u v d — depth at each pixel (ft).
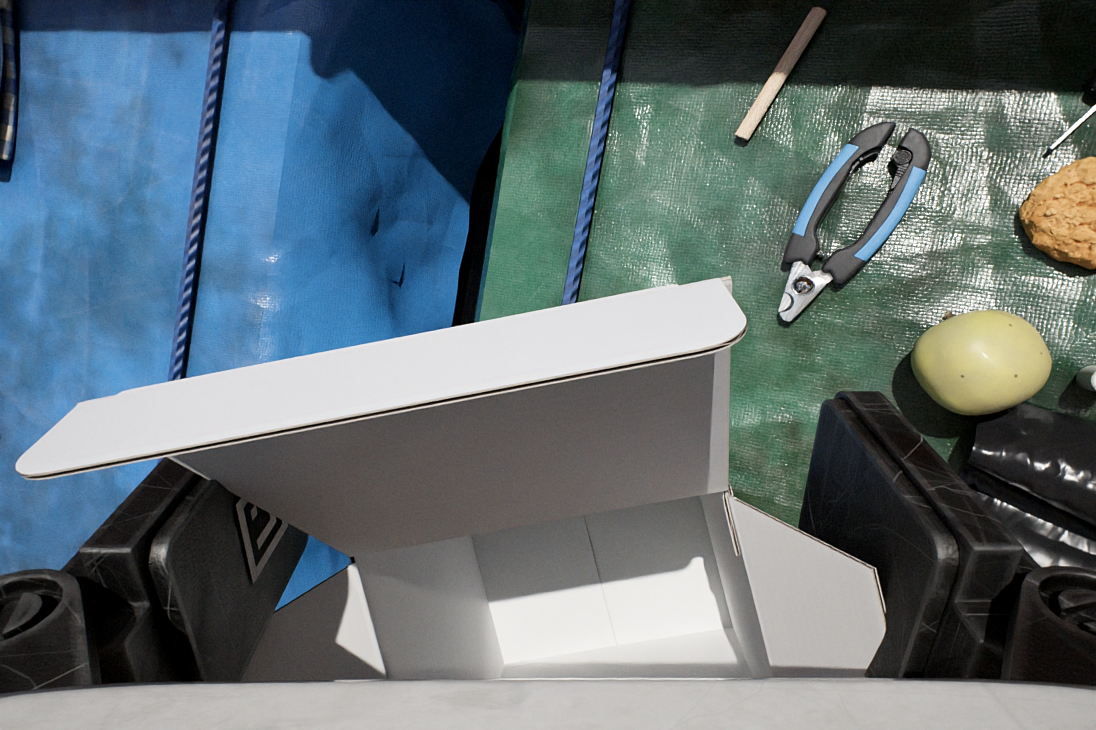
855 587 0.308
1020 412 1.406
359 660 0.397
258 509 0.330
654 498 0.382
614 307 0.210
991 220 1.461
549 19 1.770
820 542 0.327
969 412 1.347
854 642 0.319
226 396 0.210
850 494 0.332
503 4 2.332
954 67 1.474
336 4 1.889
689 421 0.302
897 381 1.528
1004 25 1.442
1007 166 1.448
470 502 0.352
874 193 1.531
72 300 2.184
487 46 2.293
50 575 0.245
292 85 1.880
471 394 0.185
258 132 1.923
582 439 0.304
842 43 1.544
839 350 1.567
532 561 0.652
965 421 1.489
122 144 2.090
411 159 2.197
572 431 0.296
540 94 1.784
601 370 0.182
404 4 2.019
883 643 0.299
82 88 2.138
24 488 2.281
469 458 0.306
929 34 1.487
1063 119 1.414
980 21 1.456
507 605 0.657
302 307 1.979
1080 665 0.212
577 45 1.748
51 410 2.231
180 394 0.218
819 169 1.569
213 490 0.289
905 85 1.505
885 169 1.523
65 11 2.142
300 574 2.146
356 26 1.933
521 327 0.211
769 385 1.619
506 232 1.830
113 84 2.094
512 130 1.813
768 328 1.616
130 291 2.101
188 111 2.004
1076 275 1.414
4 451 2.306
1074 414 1.423
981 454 1.350
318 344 2.018
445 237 2.380
